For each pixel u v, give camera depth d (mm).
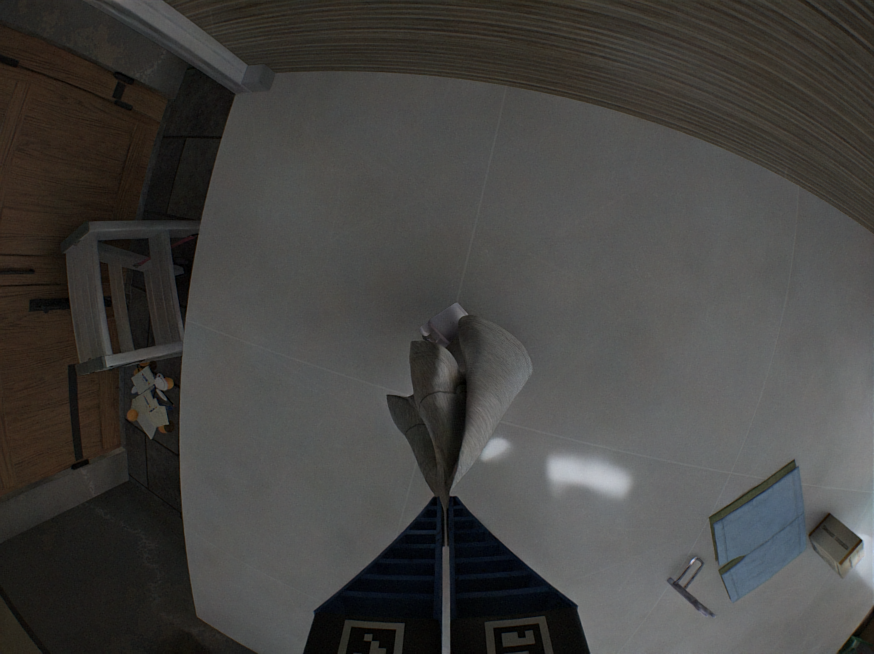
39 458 1213
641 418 438
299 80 498
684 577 434
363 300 504
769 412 392
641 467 442
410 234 483
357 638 80
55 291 1244
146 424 1621
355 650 76
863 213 293
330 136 495
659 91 329
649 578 447
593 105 416
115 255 1007
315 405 534
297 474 554
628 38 265
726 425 410
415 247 483
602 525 459
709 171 389
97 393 1610
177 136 1554
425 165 471
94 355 794
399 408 281
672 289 417
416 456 218
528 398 469
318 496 550
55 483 1286
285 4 317
